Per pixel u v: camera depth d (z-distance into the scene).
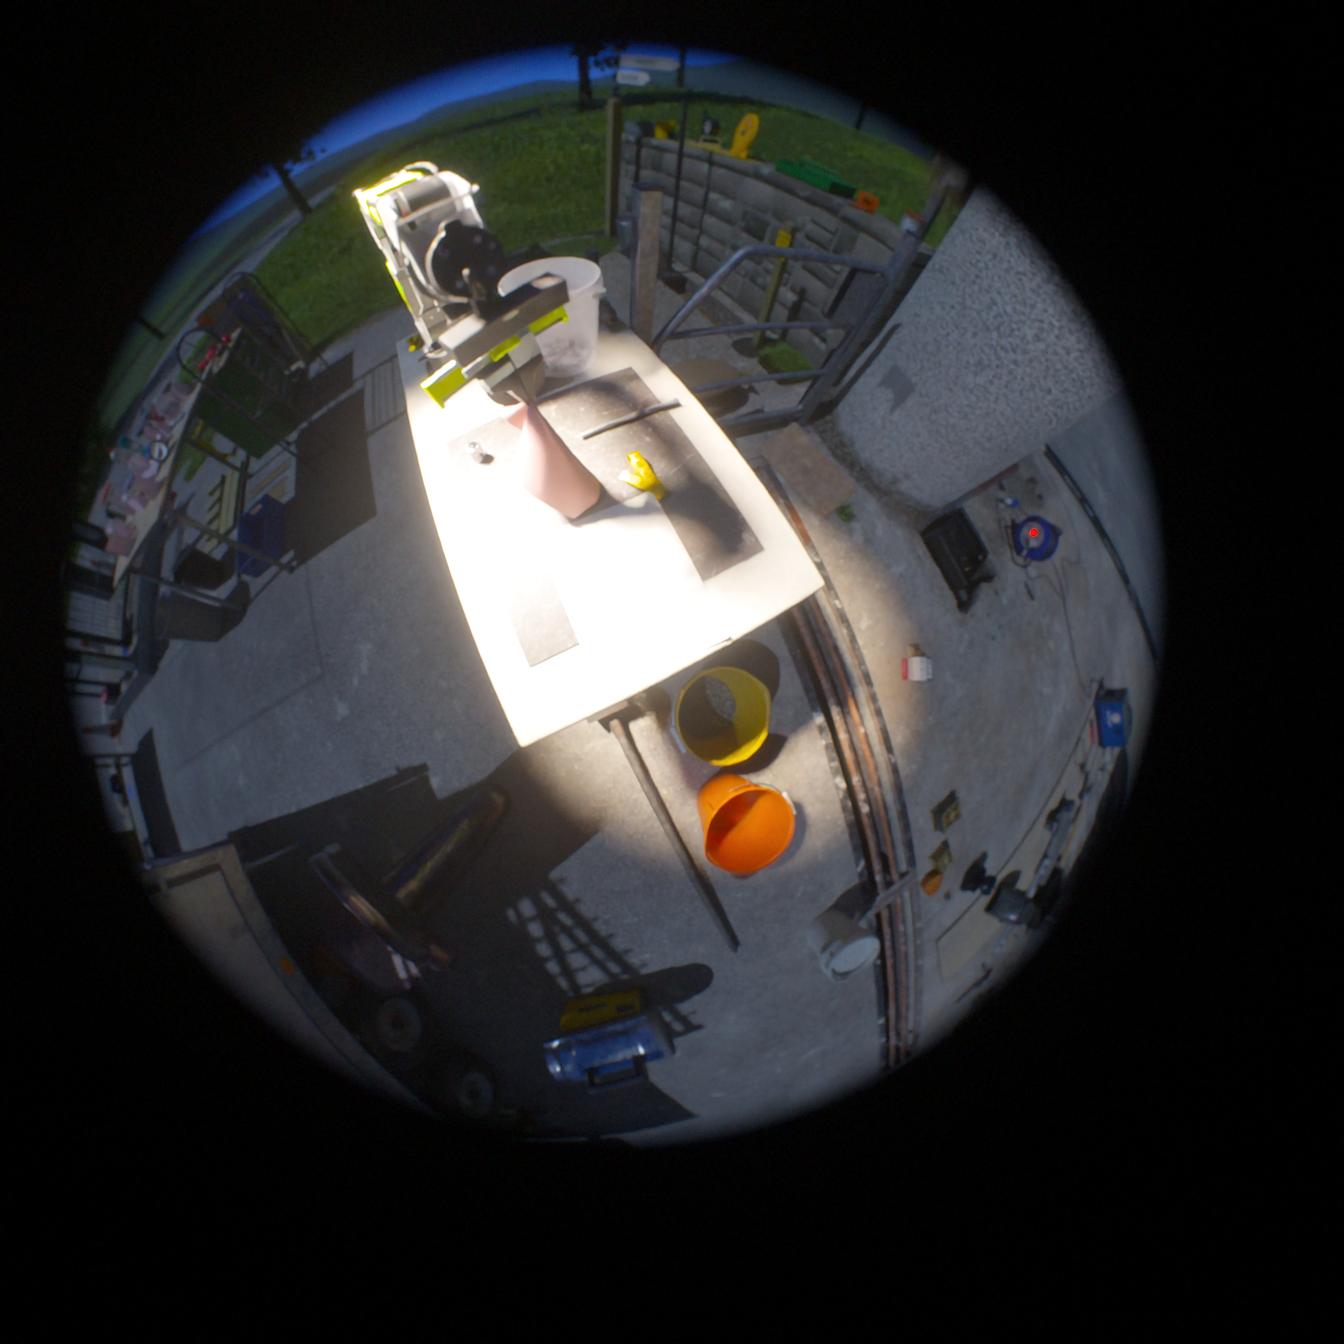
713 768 1.095
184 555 0.780
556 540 0.516
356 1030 0.415
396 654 1.213
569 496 0.471
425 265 0.173
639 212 0.412
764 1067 0.617
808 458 1.382
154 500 0.561
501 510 0.532
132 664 0.990
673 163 1.185
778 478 1.375
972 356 0.606
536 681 0.468
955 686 1.117
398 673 1.194
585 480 0.479
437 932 0.915
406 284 0.341
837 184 0.681
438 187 0.134
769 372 1.529
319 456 1.396
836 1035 0.641
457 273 0.171
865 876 0.935
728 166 0.959
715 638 0.475
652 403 0.583
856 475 1.365
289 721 1.136
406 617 1.250
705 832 0.801
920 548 1.286
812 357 1.504
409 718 1.151
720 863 0.789
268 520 1.260
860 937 0.677
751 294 1.584
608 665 0.472
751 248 0.519
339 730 1.133
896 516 1.321
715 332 0.779
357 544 1.340
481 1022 0.767
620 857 1.020
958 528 1.338
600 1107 0.549
